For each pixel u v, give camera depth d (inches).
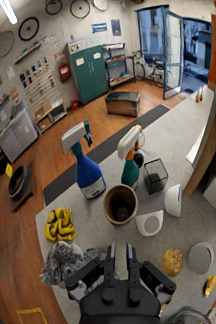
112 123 92.44
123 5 78.07
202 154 10.25
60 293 9.55
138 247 12.92
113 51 112.94
